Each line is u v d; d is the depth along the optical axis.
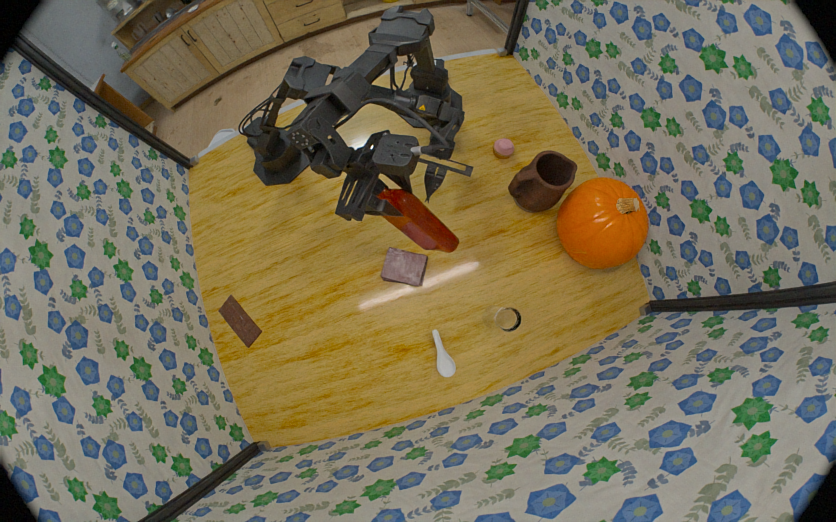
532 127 0.793
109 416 0.266
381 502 0.329
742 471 0.083
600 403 0.393
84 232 0.335
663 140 0.458
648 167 0.545
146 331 0.473
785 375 0.121
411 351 0.706
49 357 0.176
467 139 0.791
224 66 1.601
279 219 0.772
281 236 0.764
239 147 0.822
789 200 0.180
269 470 0.506
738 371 0.213
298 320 0.727
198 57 1.363
